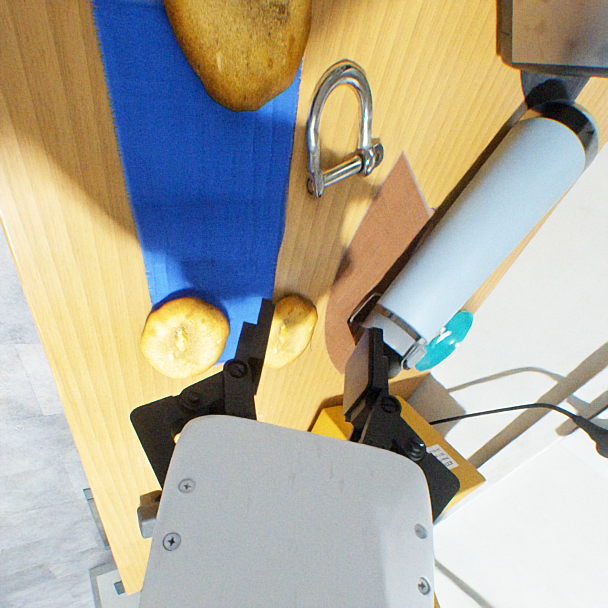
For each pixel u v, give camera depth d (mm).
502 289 492
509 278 481
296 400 473
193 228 227
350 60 204
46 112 163
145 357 299
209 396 127
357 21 192
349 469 109
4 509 1414
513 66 229
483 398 550
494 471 537
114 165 190
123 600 2181
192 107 186
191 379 346
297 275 308
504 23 214
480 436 568
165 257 235
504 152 275
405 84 229
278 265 291
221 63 169
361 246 316
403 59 217
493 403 538
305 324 345
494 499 571
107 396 312
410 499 109
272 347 346
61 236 204
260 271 286
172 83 175
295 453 108
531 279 459
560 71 212
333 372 463
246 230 247
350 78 204
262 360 132
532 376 483
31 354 971
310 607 86
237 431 108
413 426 524
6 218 186
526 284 465
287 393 449
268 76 181
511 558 568
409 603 94
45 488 1434
